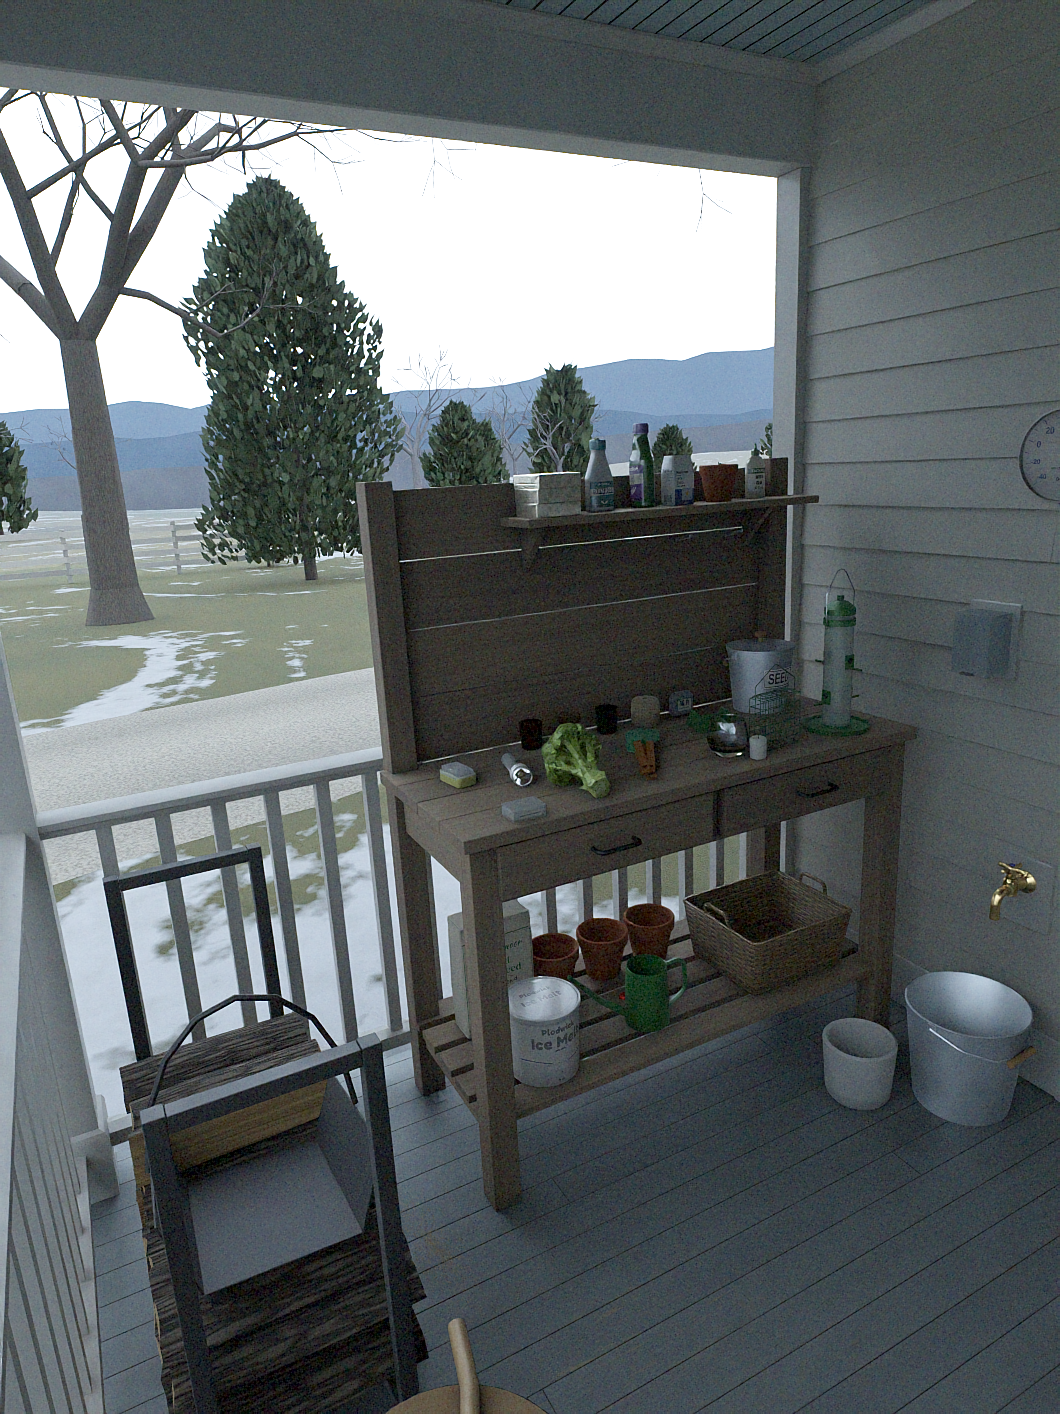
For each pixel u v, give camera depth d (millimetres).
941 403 2188
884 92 2190
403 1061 2488
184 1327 1241
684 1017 2271
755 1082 2333
